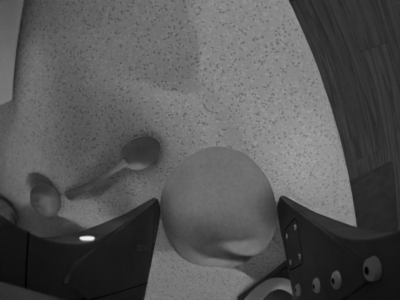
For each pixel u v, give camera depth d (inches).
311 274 3.48
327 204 12.25
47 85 11.48
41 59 10.92
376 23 35.93
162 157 12.33
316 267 3.31
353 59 39.90
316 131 10.77
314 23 38.56
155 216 5.45
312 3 37.02
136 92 11.13
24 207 15.59
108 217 14.51
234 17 9.28
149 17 9.66
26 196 15.05
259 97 10.53
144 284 4.58
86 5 9.61
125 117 11.70
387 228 53.83
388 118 43.11
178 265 15.46
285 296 12.43
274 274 14.26
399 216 52.22
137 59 10.49
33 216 15.79
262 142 11.35
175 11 9.45
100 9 9.66
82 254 2.58
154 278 16.42
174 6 9.36
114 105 11.52
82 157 12.98
